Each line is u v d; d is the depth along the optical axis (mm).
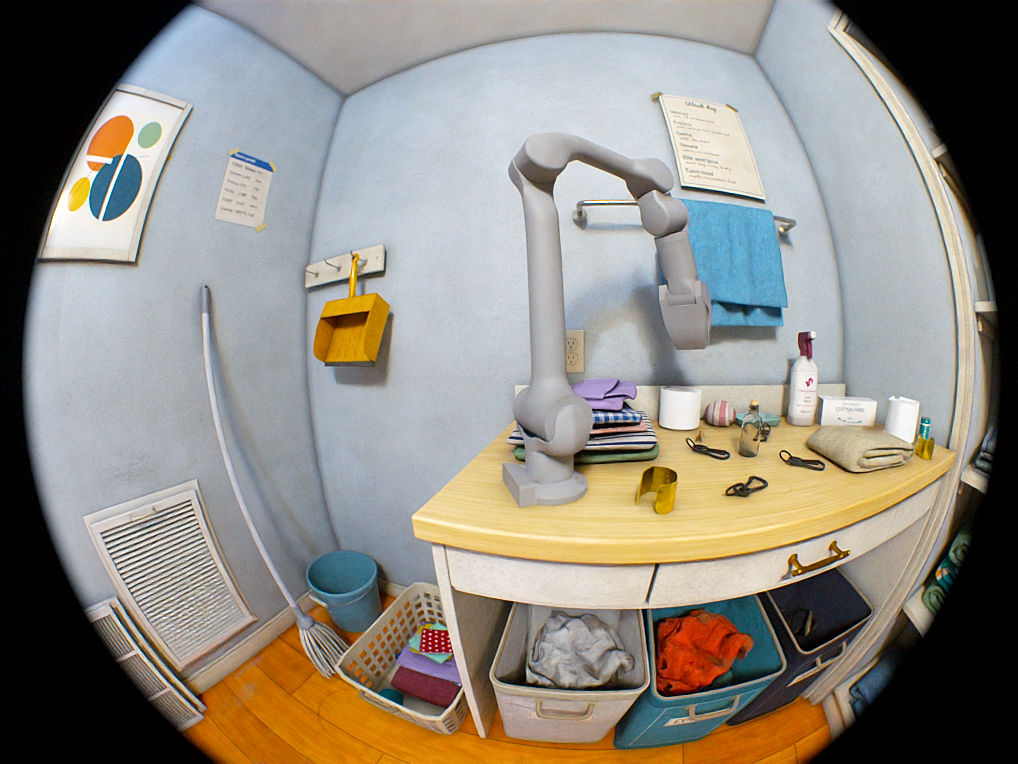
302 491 995
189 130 318
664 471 348
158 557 305
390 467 999
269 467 852
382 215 933
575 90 730
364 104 934
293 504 937
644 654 408
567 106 745
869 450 231
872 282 400
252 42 306
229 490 662
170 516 401
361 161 947
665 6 411
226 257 651
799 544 230
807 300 618
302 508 979
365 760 235
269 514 811
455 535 306
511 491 380
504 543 292
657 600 284
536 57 740
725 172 631
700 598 269
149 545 288
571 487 363
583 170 762
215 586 476
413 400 950
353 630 797
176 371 507
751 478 323
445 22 615
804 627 345
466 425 912
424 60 833
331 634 642
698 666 370
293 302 981
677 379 754
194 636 279
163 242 396
